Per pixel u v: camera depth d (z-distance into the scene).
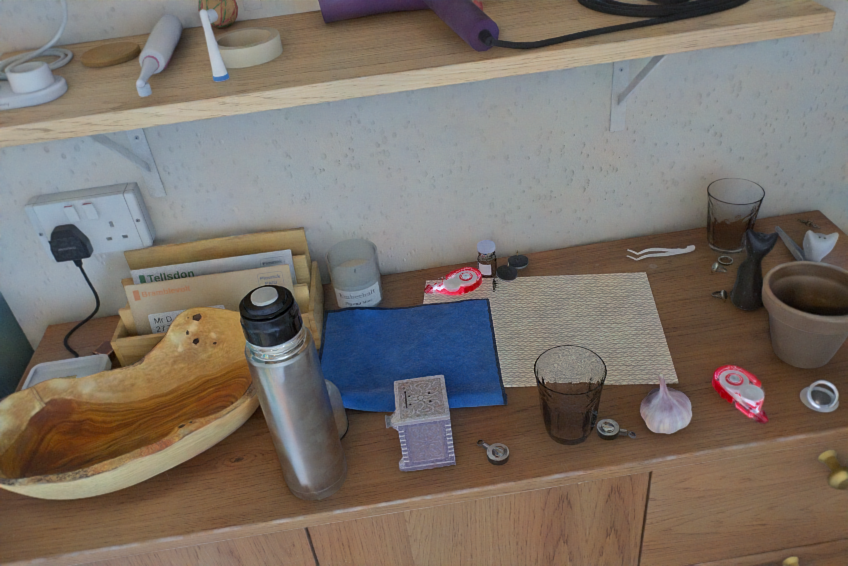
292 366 0.667
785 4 0.729
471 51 0.708
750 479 0.830
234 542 0.786
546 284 1.044
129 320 0.974
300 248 1.028
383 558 0.835
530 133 1.020
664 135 1.047
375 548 0.822
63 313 1.103
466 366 0.917
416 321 1.003
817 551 0.940
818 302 0.880
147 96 0.696
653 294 1.005
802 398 0.824
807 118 1.059
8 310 1.081
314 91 0.682
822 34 0.985
